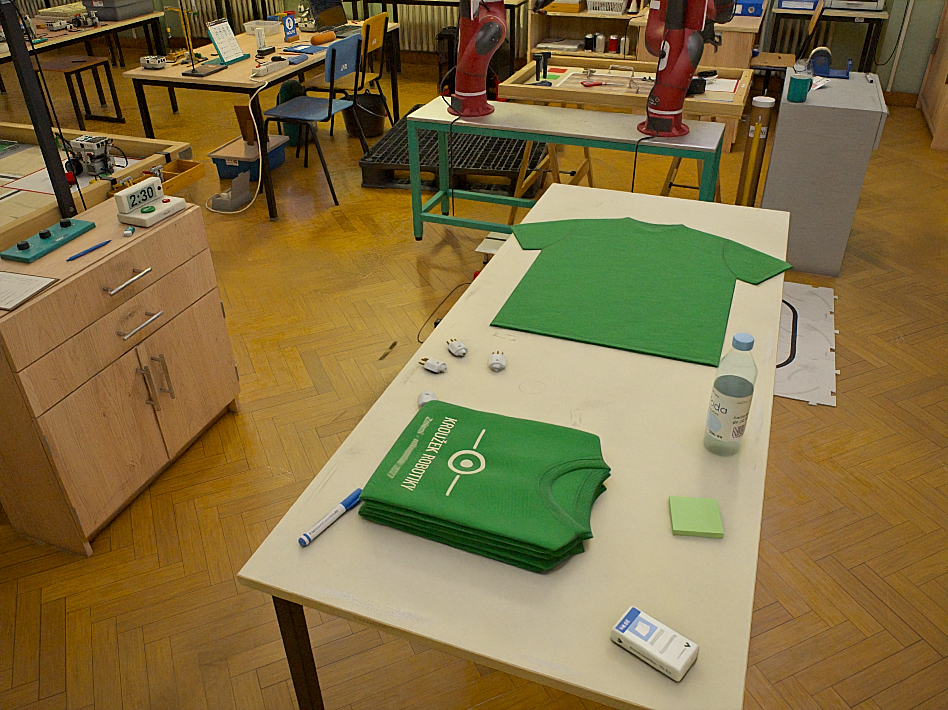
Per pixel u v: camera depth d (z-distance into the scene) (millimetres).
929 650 1818
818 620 1898
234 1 7241
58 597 1995
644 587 1103
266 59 4041
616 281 1877
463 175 4430
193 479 2372
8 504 2124
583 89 3585
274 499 2293
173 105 5755
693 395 1489
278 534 1201
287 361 2918
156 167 2497
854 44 5707
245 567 1146
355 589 1109
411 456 1280
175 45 7871
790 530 2152
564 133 3114
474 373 1564
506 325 1709
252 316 3208
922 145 4918
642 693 963
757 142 3318
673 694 961
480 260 3611
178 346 2273
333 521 1216
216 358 2455
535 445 1290
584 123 3214
